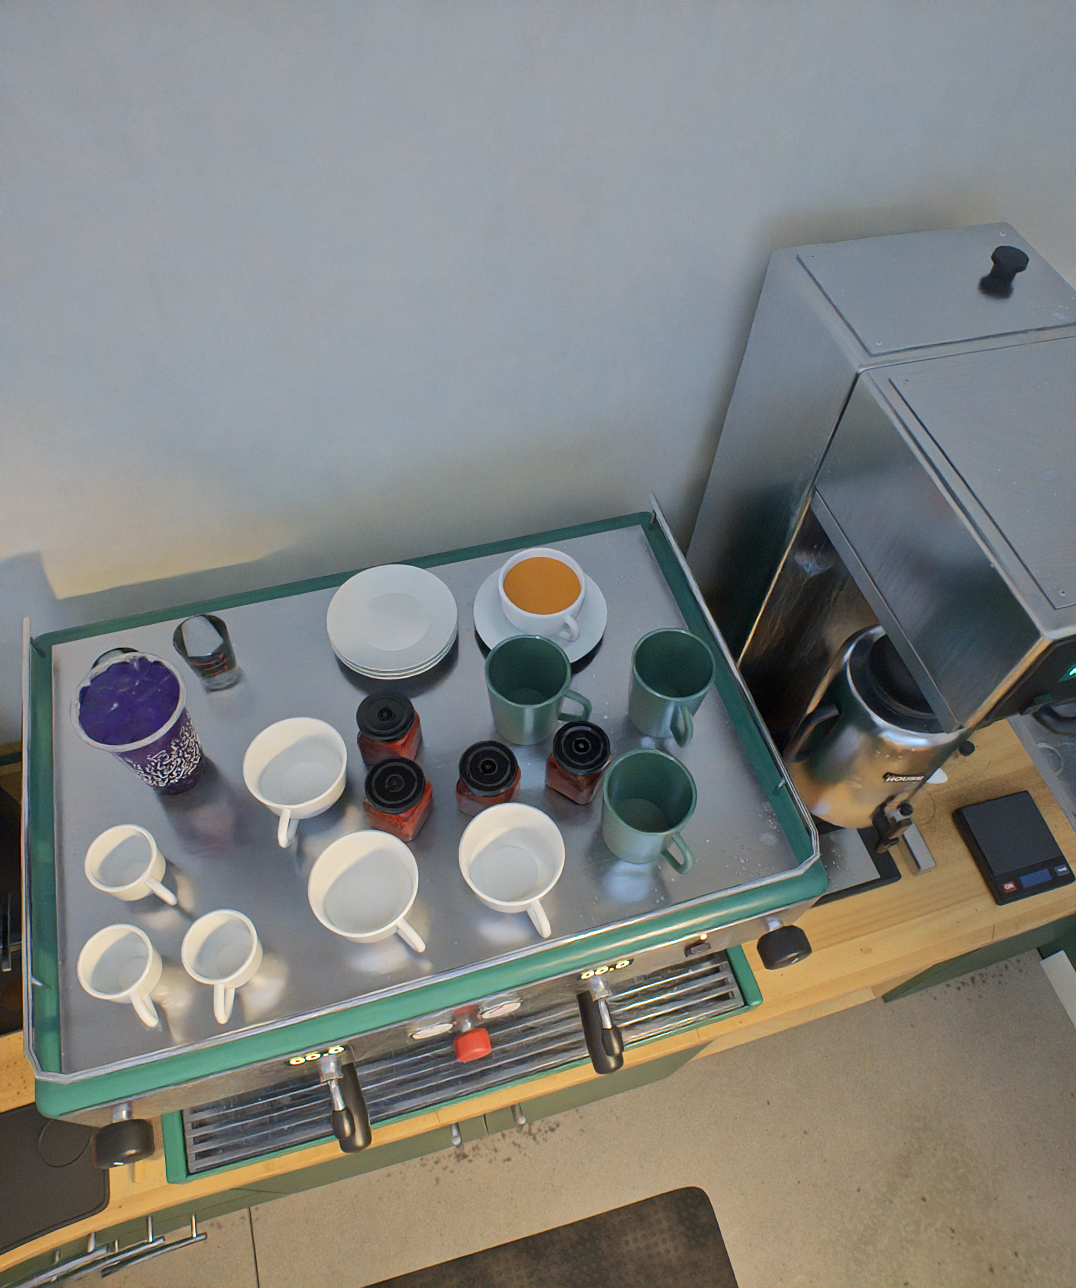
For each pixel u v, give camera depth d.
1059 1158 1.920
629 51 0.705
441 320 0.871
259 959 0.753
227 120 0.663
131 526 0.975
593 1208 1.844
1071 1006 2.066
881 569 0.792
